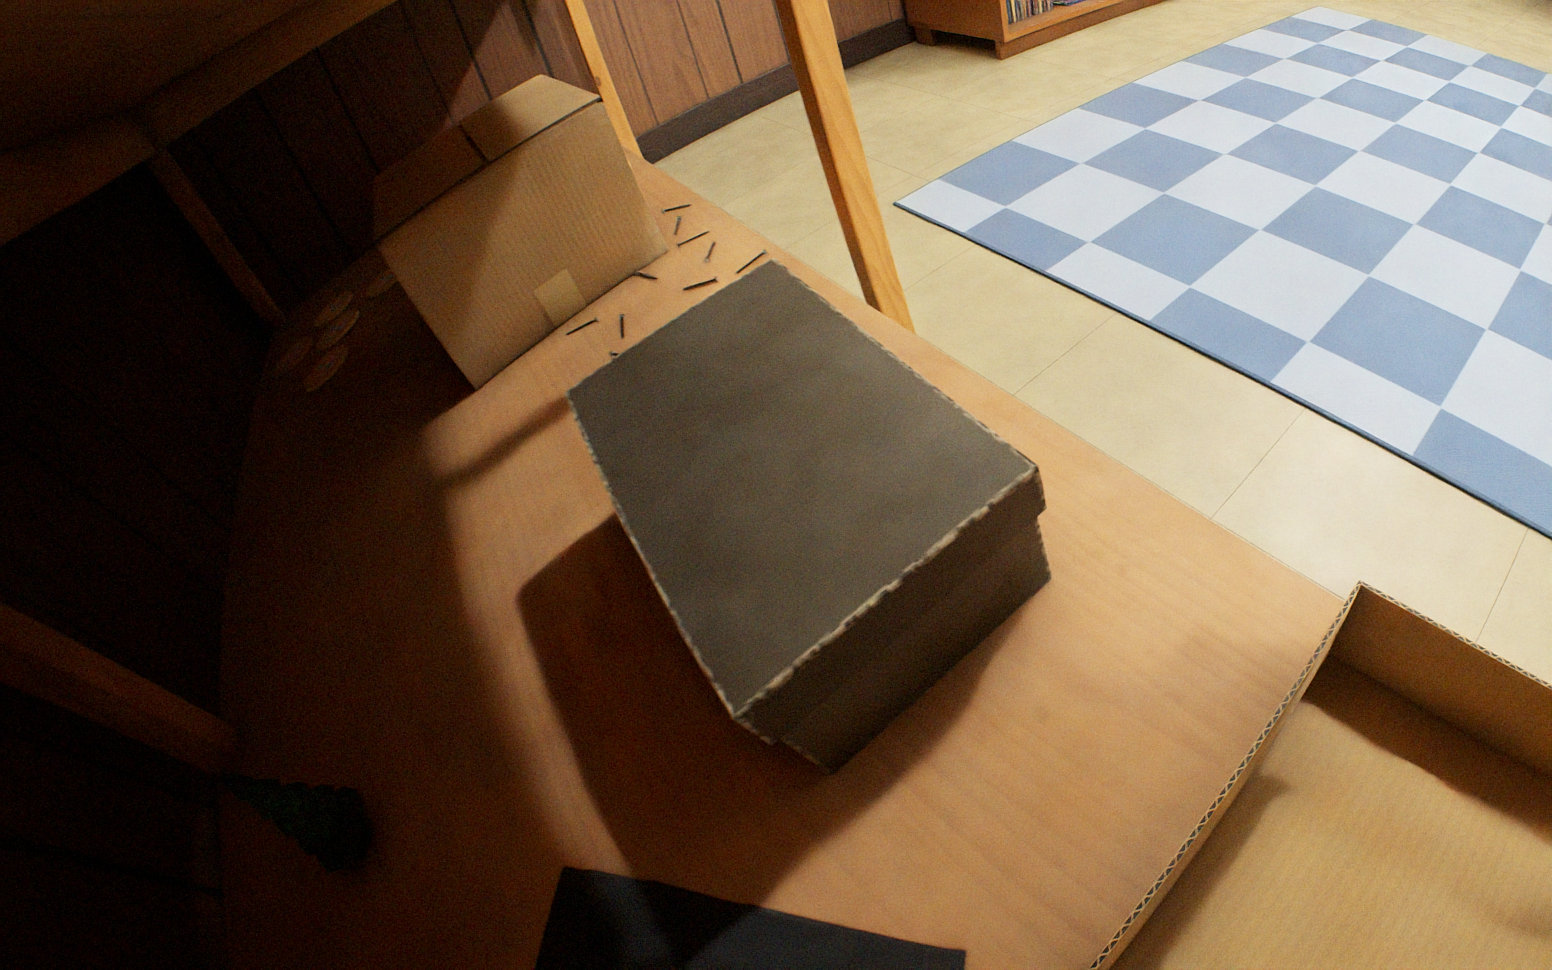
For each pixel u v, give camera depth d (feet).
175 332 1.629
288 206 2.498
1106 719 1.299
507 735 1.188
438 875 0.931
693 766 1.199
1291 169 4.148
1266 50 5.713
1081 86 5.189
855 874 1.085
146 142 1.441
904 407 1.323
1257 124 4.602
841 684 1.072
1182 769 1.230
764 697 0.937
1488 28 6.714
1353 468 2.611
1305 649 1.386
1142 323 3.186
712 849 1.090
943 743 1.264
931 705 1.316
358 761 1.057
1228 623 1.432
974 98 5.120
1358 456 2.650
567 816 1.088
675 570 1.074
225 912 0.737
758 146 4.828
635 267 2.406
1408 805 1.147
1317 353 3.013
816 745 1.120
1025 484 1.217
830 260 3.650
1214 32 6.130
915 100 5.178
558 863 1.017
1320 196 3.923
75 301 0.992
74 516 0.793
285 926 0.722
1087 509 1.634
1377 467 2.611
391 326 2.374
